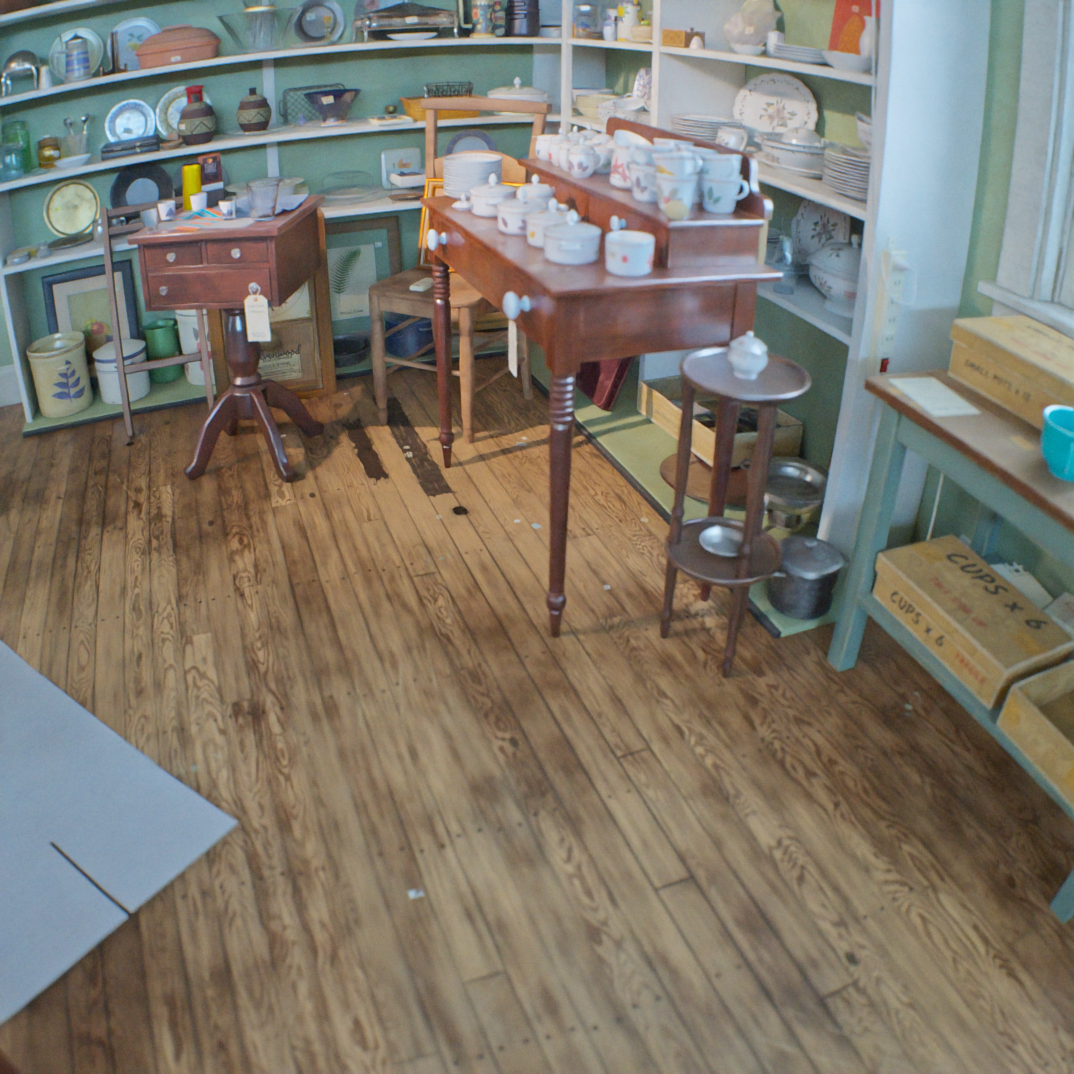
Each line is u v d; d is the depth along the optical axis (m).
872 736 1.632
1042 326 1.515
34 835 1.379
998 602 1.494
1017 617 1.454
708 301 1.612
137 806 1.462
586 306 1.536
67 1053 1.035
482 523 2.291
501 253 1.681
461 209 2.024
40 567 2.106
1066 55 1.333
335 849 1.421
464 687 1.773
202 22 2.610
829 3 1.940
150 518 2.311
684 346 1.643
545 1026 1.146
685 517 2.280
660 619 1.958
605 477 2.496
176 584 2.056
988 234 1.691
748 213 1.647
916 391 1.473
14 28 2.358
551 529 1.764
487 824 1.477
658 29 2.229
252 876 1.362
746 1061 1.080
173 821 1.440
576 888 1.361
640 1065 1.086
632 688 1.770
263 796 1.514
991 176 1.634
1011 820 1.419
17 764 1.521
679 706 1.723
